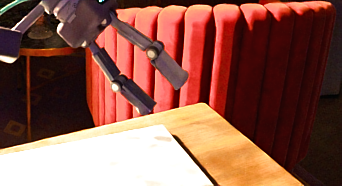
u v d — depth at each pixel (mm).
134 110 1409
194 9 1227
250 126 1365
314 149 2066
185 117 793
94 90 1650
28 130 1956
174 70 446
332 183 1862
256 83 1301
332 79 2433
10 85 2412
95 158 659
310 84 1416
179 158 669
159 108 1359
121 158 662
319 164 1971
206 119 791
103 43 1454
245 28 1227
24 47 1773
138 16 1280
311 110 1506
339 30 2304
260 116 1364
